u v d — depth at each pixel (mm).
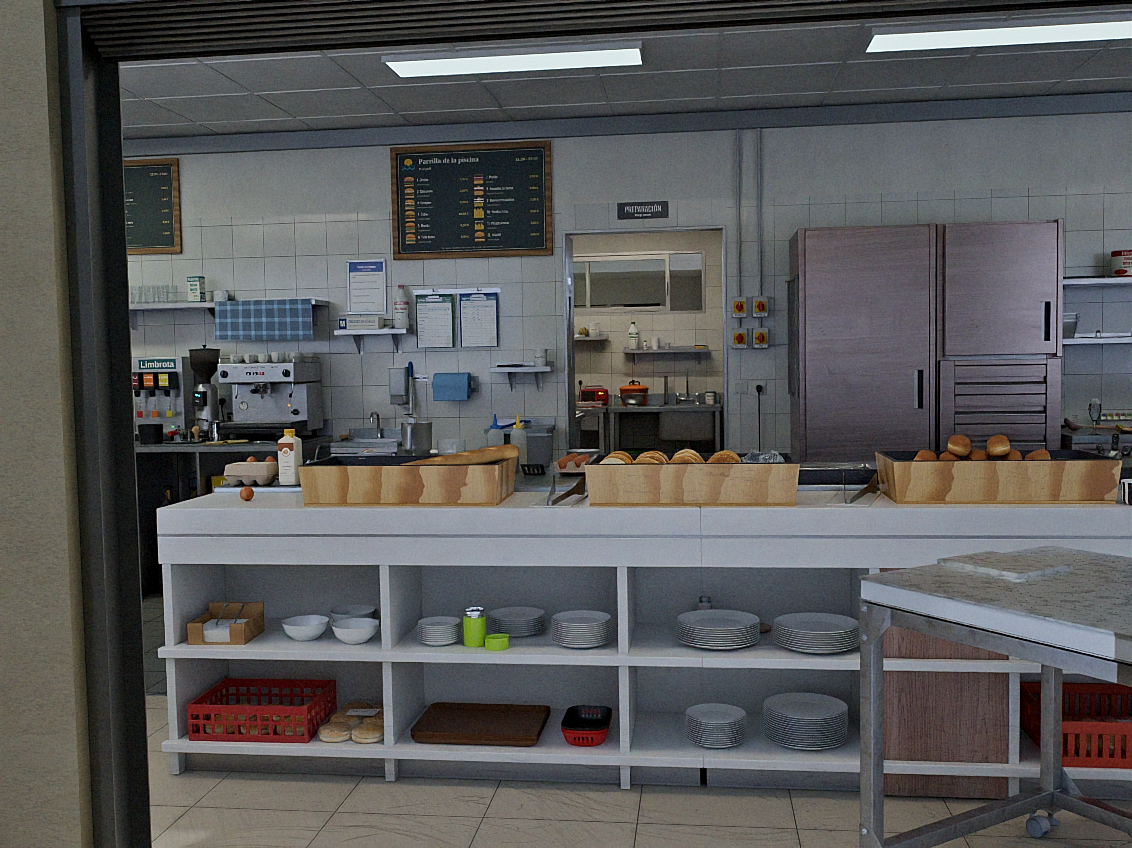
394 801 3347
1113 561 2819
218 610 3752
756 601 3714
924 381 5650
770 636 3549
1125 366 6140
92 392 2192
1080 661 2186
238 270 6774
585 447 10595
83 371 2191
